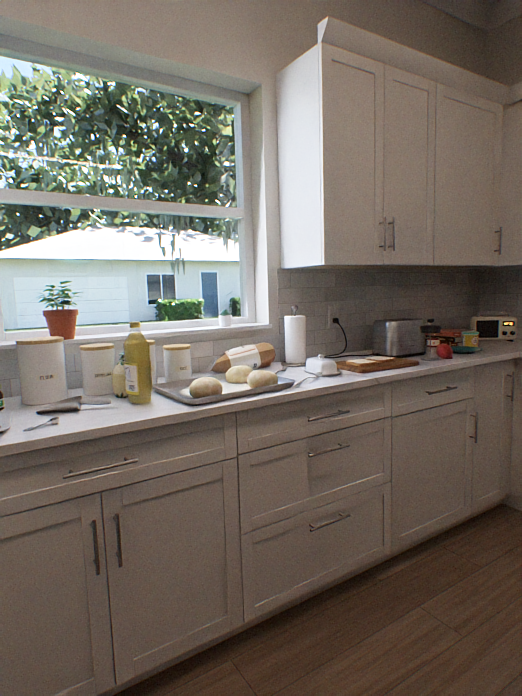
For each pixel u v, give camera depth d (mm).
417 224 2332
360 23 2436
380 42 2028
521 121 2590
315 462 1740
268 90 2166
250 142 2270
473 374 2248
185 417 1395
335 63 1958
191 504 1467
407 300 2817
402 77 2175
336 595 1913
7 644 1205
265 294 2283
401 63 2145
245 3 2063
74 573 1284
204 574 1516
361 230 2124
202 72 2013
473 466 2318
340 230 2055
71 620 1291
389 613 1798
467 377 2233
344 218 2061
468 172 2523
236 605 1590
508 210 2696
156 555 1416
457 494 2273
